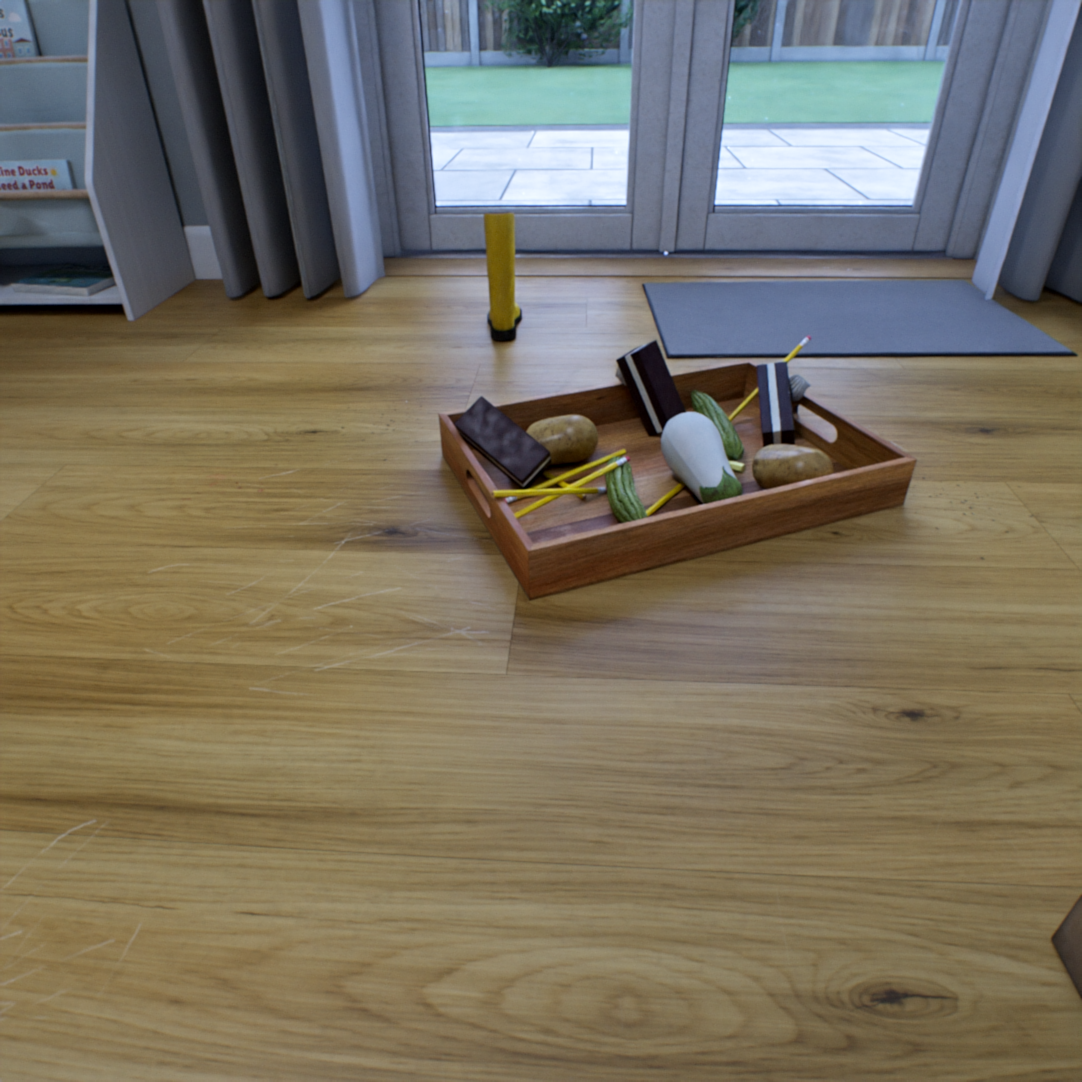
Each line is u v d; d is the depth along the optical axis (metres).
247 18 1.466
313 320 1.576
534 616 0.792
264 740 0.662
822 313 1.534
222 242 1.620
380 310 1.621
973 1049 0.453
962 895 0.534
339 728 0.672
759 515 0.870
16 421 1.206
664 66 1.706
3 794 0.619
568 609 0.800
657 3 1.641
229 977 0.497
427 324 1.541
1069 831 0.573
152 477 1.048
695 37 1.671
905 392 1.231
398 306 1.640
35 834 0.588
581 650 0.748
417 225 1.940
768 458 0.948
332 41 1.439
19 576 0.865
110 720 0.684
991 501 0.957
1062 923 0.493
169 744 0.660
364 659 0.744
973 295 1.617
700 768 0.629
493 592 0.826
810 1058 0.452
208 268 1.834
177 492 1.013
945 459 1.048
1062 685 0.697
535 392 1.256
